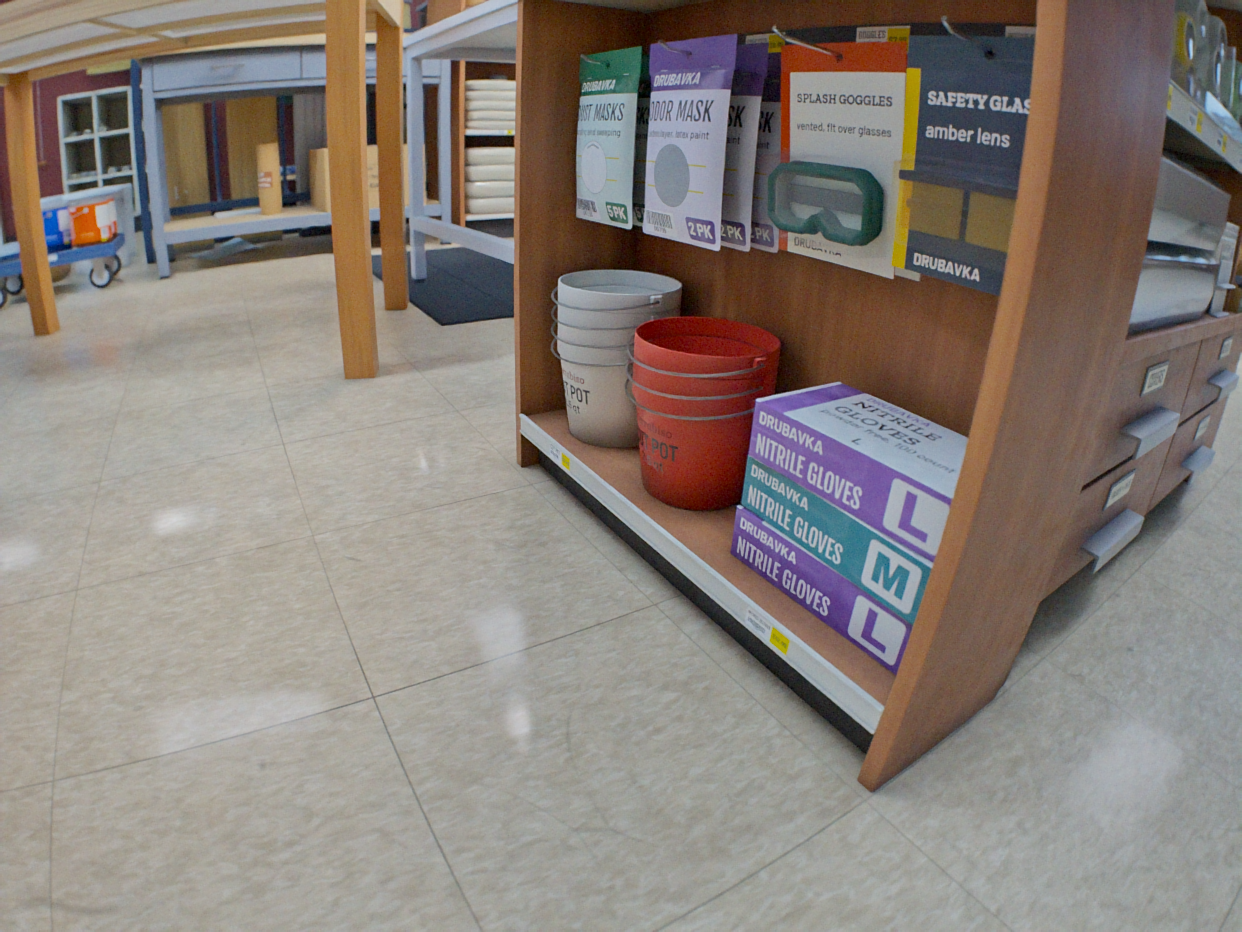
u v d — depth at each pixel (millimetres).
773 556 623
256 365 1400
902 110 494
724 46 585
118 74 3802
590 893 425
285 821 453
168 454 997
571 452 875
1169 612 702
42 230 1580
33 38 1088
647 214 740
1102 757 513
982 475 379
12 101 1356
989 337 535
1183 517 925
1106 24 288
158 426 1094
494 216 3016
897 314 614
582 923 403
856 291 651
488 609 710
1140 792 469
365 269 1243
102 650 589
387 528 841
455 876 430
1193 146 650
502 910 408
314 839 443
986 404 368
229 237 3199
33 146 1470
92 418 1117
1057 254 334
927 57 440
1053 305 352
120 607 653
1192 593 735
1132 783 480
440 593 729
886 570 507
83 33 1141
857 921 400
